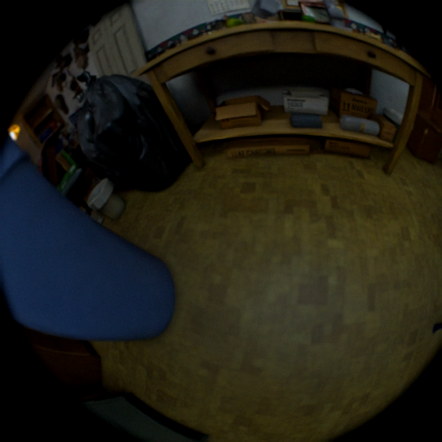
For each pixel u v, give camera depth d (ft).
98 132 1.657
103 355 1.350
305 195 2.210
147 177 2.764
